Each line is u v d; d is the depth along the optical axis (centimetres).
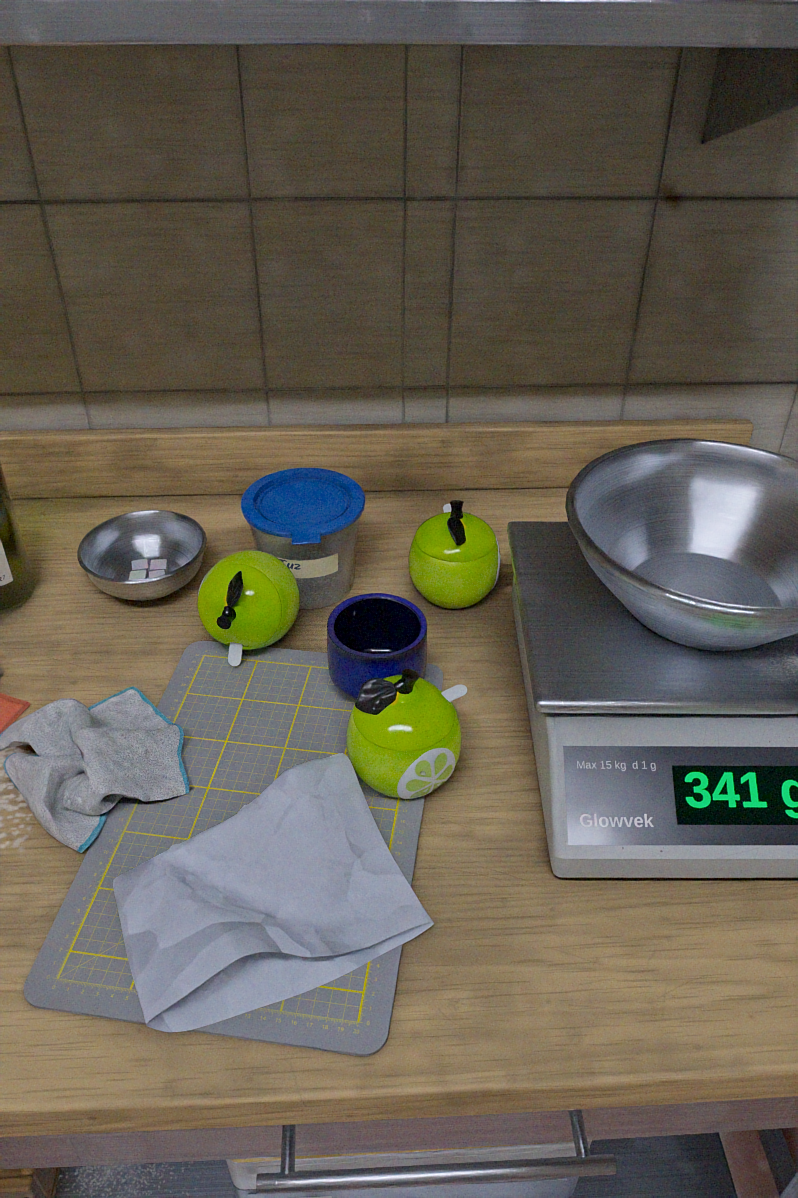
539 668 70.0
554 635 73.0
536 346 100.6
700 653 71.5
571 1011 59.6
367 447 104.5
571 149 88.3
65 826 67.9
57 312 95.5
